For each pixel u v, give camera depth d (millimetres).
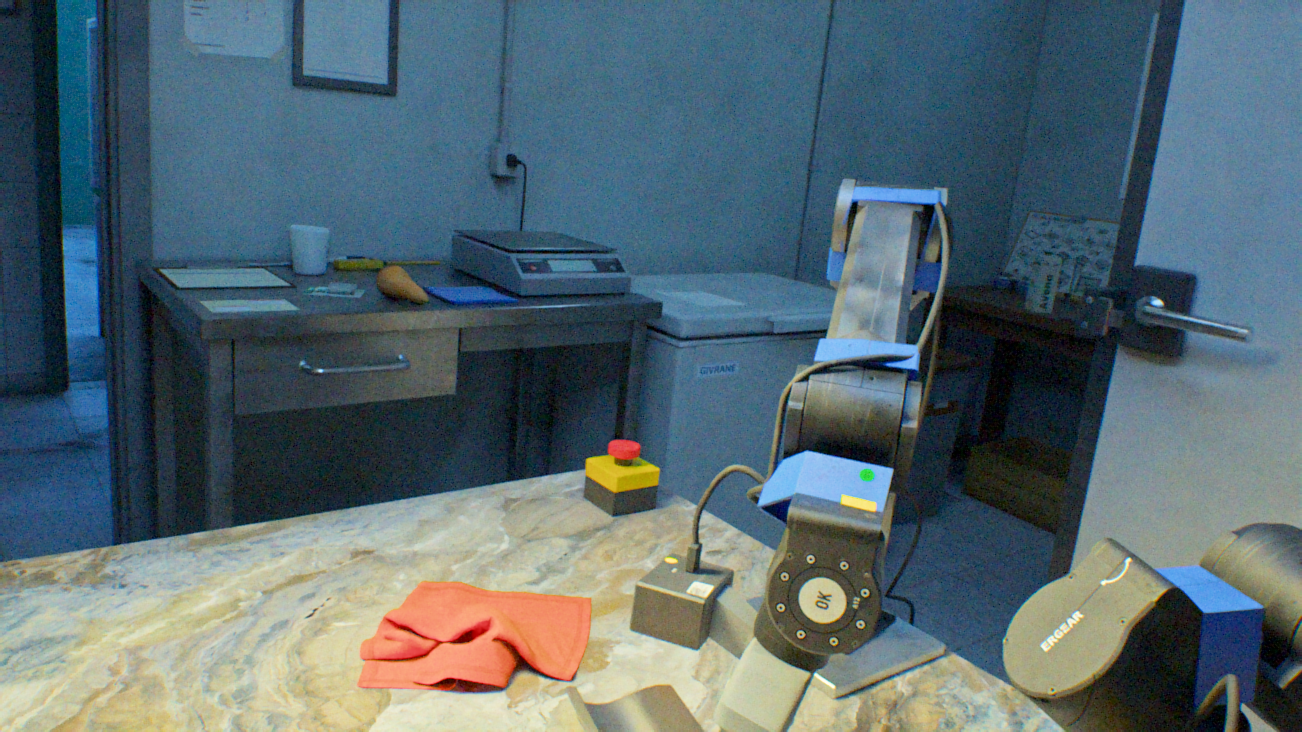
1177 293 1335
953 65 3568
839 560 484
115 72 2002
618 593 987
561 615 930
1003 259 4036
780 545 528
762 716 526
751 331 2390
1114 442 1451
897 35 3356
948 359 3316
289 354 1784
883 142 3443
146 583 919
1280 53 1235
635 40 2733
